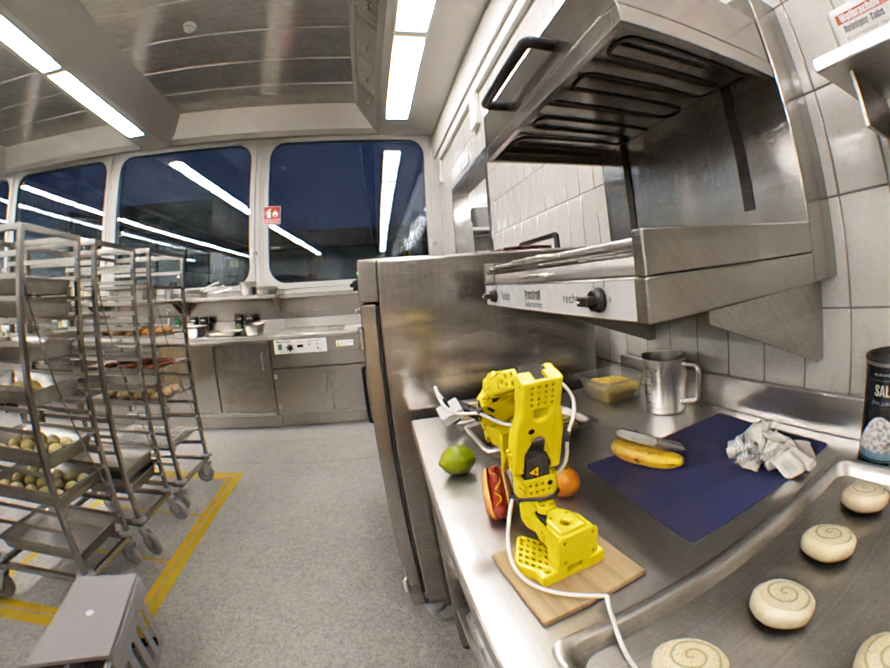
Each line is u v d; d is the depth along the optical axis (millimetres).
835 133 511
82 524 710
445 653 798
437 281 1045
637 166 926
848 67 330
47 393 661
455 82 3086
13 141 1976
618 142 917
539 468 413
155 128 2818
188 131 3235
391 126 3949
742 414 698
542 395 390
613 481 543
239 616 781
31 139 2149
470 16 2281
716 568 282
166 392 1600
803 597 186
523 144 888
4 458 467
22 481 544
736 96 614
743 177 621
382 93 3192
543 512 380
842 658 116
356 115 3893
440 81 3128
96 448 857
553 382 390
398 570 1246
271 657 639
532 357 1117
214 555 1091
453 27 2383
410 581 897
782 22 567
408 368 990
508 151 965
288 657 662
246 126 3497
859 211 483
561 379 393
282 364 2941
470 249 3601
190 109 3051
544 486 409
